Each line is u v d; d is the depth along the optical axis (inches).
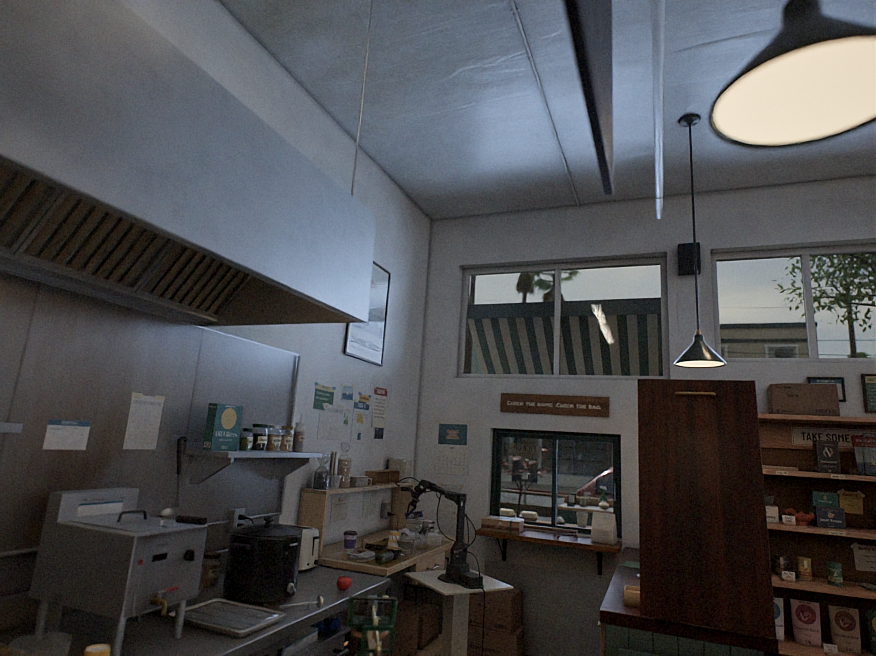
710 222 162.86
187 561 68.52
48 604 65.97
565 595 154.81
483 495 169.70
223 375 101.96
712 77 115.45
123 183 46.54
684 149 143.13
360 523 147.41
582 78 36.10
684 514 88.23
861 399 139.59
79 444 76.37
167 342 90.49
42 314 72.18
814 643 127.06
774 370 148.17
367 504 150.95
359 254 83.32
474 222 192.20
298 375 121.95
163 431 89.34
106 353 80.43
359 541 138.94
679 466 90.85
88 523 66.35
